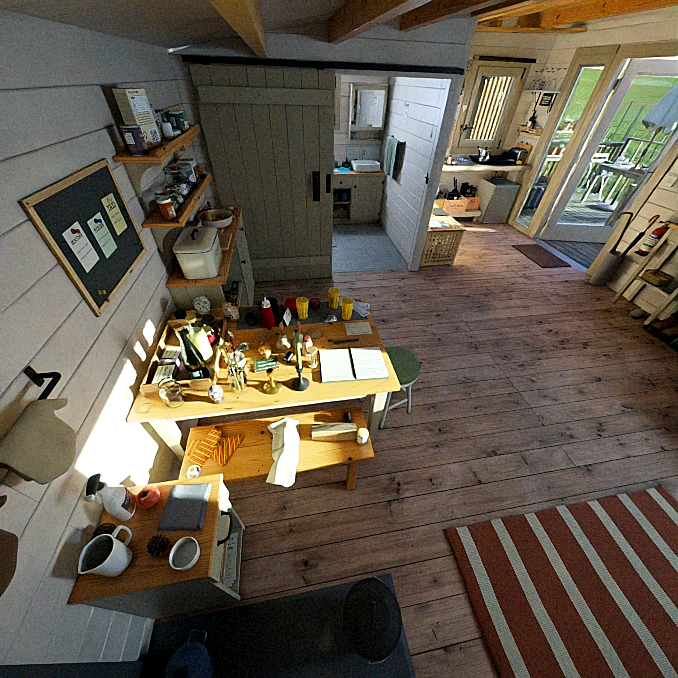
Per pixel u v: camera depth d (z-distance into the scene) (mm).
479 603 1360
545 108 4192
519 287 3499
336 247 4165
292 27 2121
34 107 896
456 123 4430
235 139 2464
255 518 1599
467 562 1474
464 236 4601
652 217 2947
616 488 1778
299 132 2508
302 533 1554
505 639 1275
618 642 1281
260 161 2601
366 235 4514
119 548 874
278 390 1330
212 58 2119
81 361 1000
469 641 1273
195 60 2112
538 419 2127
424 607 1350
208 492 1082
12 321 766
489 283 3549
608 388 2367
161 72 1940
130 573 906
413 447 1936
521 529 1591
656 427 2107
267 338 1588
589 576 1450
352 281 3487
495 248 4302
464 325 2922
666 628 1319
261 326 1671
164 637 1249
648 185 3077
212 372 1395
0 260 749
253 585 1390
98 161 1172
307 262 3322
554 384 2381
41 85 931
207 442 1444
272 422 1545
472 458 1892
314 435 1445
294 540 1529
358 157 4502
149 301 1507
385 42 2258
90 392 1025
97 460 1031
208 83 2207
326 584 1401
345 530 1570
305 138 2544
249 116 2379
